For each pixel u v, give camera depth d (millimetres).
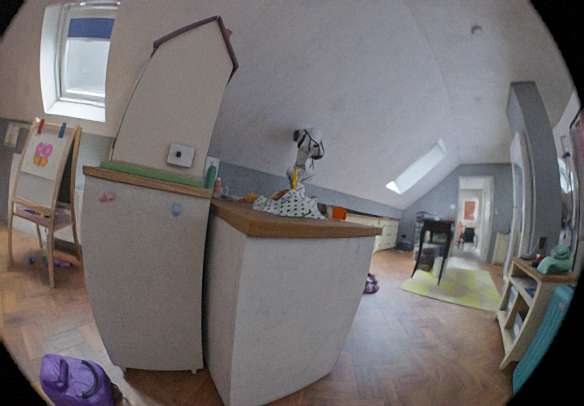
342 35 871
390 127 1657
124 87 808
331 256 432
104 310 276
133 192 365
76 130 609
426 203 3657
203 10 614
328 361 483
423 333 661
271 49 919
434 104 1425
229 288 339
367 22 776
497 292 699
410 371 387
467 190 4520
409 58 994
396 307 1093
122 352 270
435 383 233
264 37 844
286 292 357
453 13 403
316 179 2162
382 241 3442
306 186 2177
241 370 290
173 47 401
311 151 958
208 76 478
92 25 418
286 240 354
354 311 531
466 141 1970
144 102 380
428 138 1915
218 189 1105
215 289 428
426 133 1823
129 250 352
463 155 2463
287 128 1477
